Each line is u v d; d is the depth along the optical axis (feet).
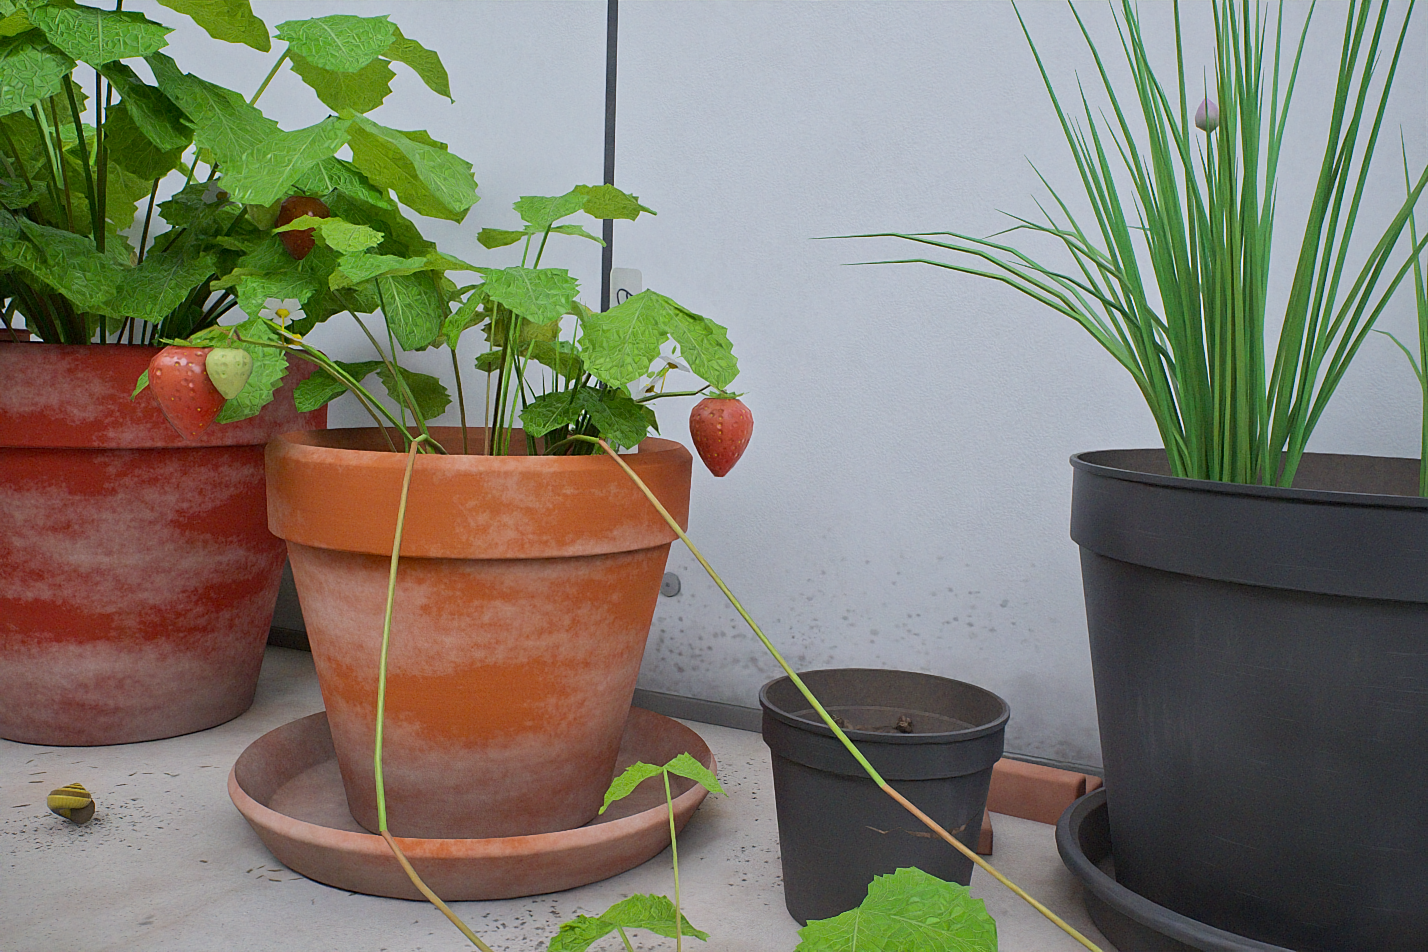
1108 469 1.379
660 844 1.649
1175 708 1.343
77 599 1.973
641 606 1.679
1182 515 1.289
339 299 1.782
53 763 1.972
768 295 2.185
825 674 1.637
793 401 2.178
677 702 2.317
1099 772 1.977
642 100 2.268
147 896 1.514
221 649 2.136
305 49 1.999
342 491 1.499
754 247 2.190
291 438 1.742
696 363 1.451
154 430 1.924
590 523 1.533
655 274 2.283
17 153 2.030
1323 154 1.780
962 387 2.041
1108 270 1.429
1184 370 1.405
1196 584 1.290
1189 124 1.857
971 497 2.048
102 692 2.030
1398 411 1.762
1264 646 1.251
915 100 2.041
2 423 1.865
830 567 2.169
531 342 1.858
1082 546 1.455
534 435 1.553
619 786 1.219
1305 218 1.797
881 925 0.964
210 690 2.142
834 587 2.169
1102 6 1.900
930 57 2.025
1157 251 1.372
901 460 2.097
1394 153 1.741
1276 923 1.308
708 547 2.275
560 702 1.607
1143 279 1.902
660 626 2.333
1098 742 1.984
